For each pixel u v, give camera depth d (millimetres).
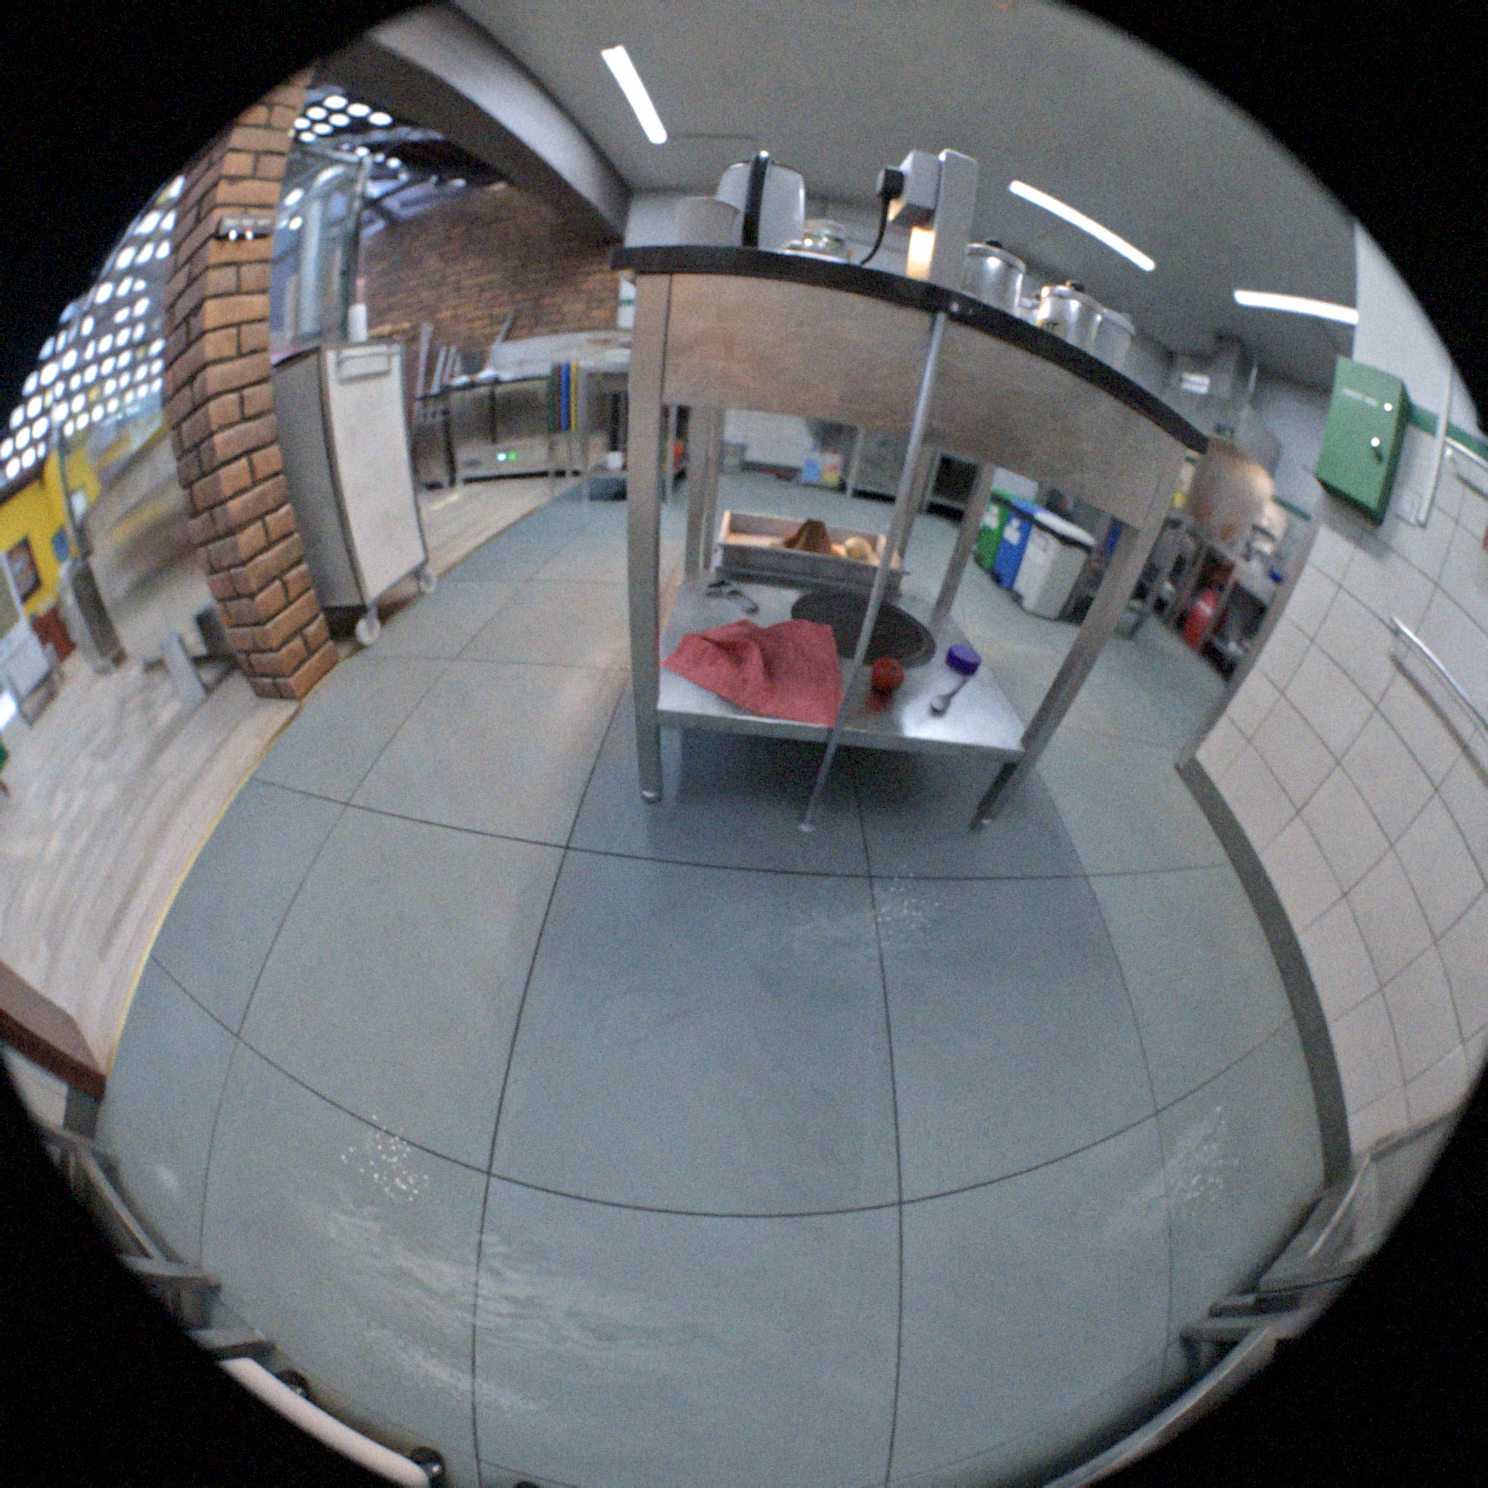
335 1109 347
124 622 679
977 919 749
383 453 958
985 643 1600
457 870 702
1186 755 1139
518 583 1549
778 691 774
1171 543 1626
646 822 841
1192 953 667
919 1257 327
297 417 633
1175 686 1757
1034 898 787
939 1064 553
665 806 874
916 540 2580
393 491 1072
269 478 619
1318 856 535
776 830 862
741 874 785
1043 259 1747
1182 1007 573
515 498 2568
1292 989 506
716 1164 437
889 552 509
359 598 1072
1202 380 1868
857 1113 500
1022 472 428
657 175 1565
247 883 545
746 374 386
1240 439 1422
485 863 724
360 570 1023
